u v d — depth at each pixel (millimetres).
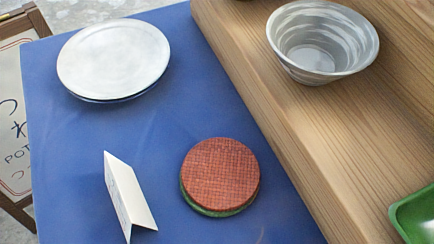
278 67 331
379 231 234
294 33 321
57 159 365
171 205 334
